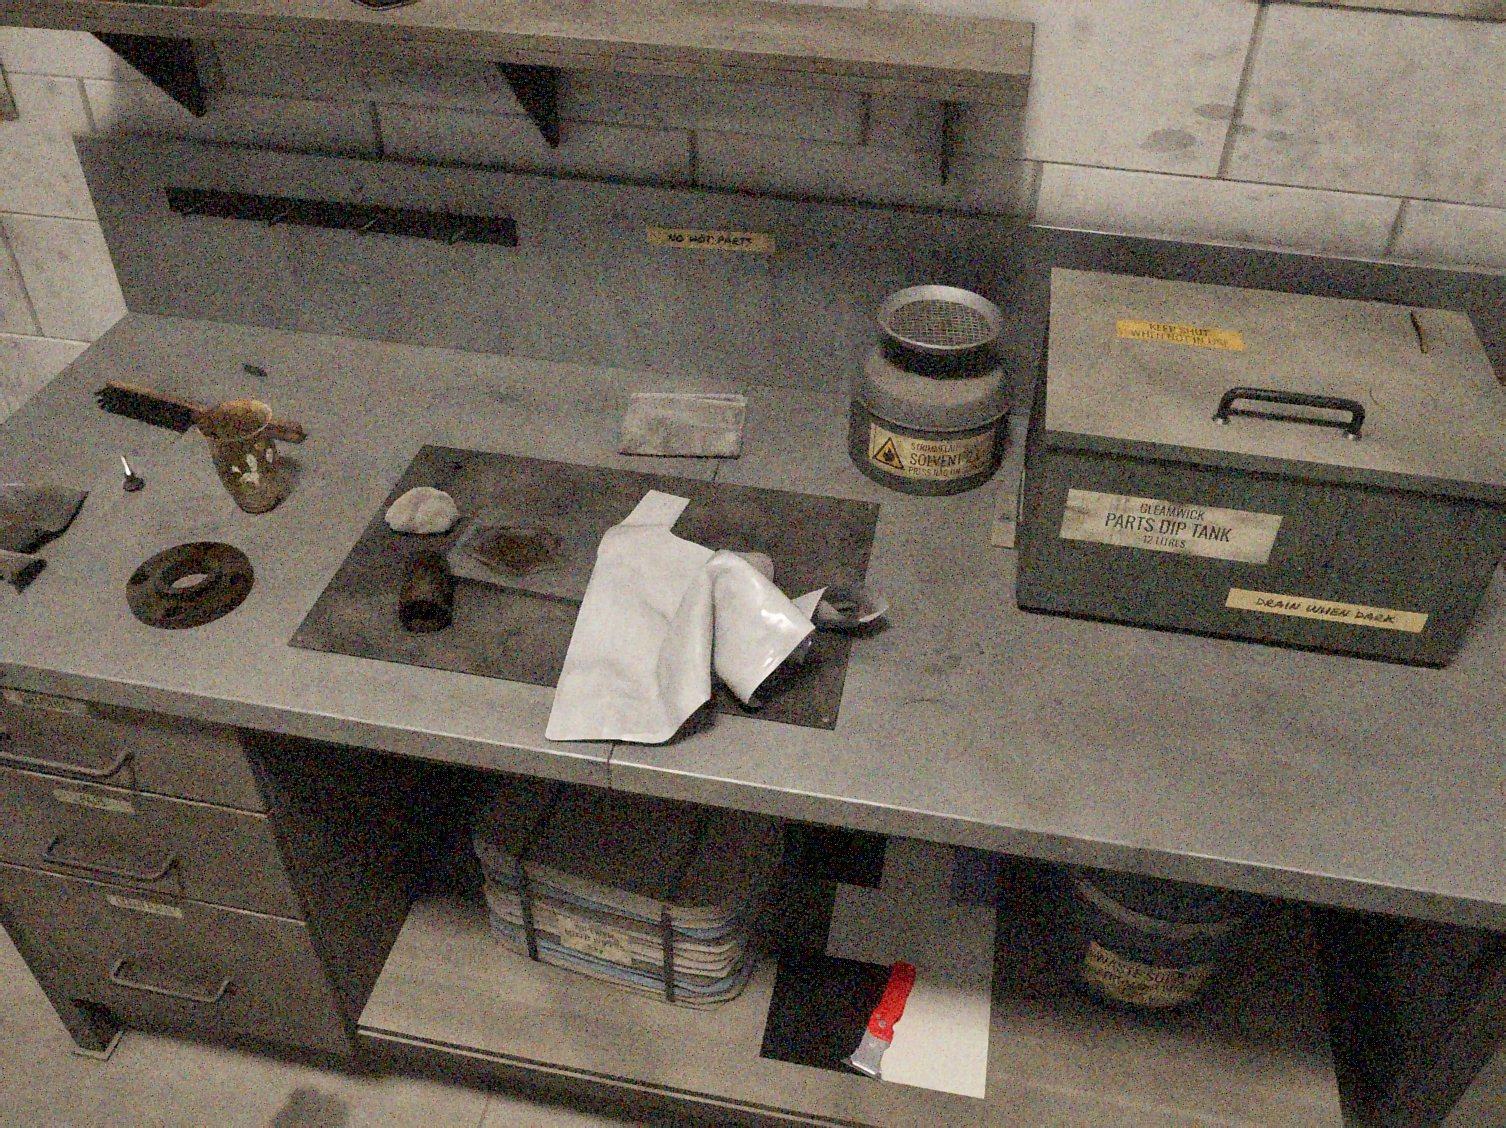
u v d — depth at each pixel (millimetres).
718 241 1578
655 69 1275
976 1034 1711
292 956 1583
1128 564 1290
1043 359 1436
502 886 1689
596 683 1246
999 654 1316
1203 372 1284
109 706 1328
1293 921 1856
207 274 1756
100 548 1422
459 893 1872
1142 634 1342
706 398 1661
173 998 1721
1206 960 1659
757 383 1698
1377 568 1236
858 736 1228
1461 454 1182
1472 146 1374
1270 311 1382
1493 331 1461
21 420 1611
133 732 1349
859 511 1488
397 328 1752
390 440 1589
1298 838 1142
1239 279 1481
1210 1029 1723
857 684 1281
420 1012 1725
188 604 1333
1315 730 1242
